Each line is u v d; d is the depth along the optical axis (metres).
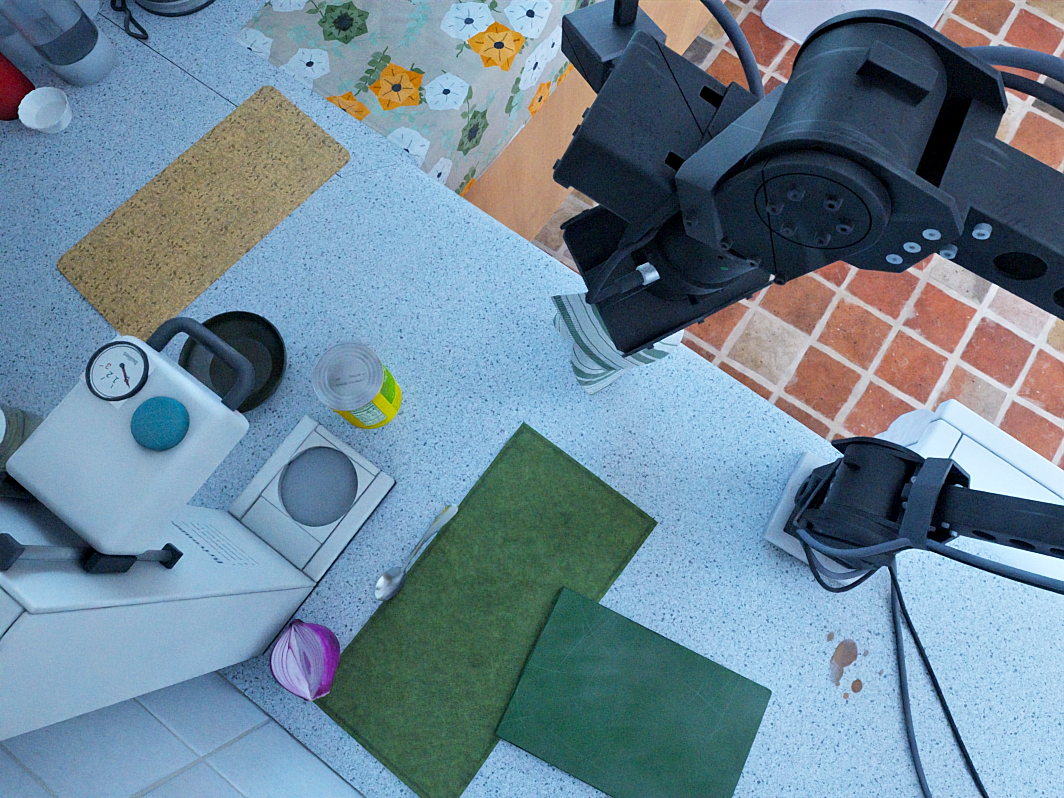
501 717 0.706
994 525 0.508
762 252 0.280
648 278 0.365
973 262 0.257
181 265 0.839
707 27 2.021
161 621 0.450
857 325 1.783
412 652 0.728
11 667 0.330
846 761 0.704
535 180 1.435
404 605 0.740
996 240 0.241
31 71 0.916
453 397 0.802
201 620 0.510
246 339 0.814
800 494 0.717
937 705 0.718
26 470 0.394
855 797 0.695
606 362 0.589
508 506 0.767
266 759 0.630
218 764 0.570
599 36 0.345
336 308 0.829
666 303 0.405
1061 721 0.713
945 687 0.722
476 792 0.696
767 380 1.745
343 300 0.832
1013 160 0.238
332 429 0.791
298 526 0.742
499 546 0.756
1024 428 1.714
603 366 0.601
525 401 0.801
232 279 0.839
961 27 2.027
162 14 0.933
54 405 0.798
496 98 0.967
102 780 0.459
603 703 0.708
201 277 0.835
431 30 0.932
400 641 0.731
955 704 0.718
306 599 0.737
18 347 0.816
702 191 0.263
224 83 0.911
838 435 1.709
